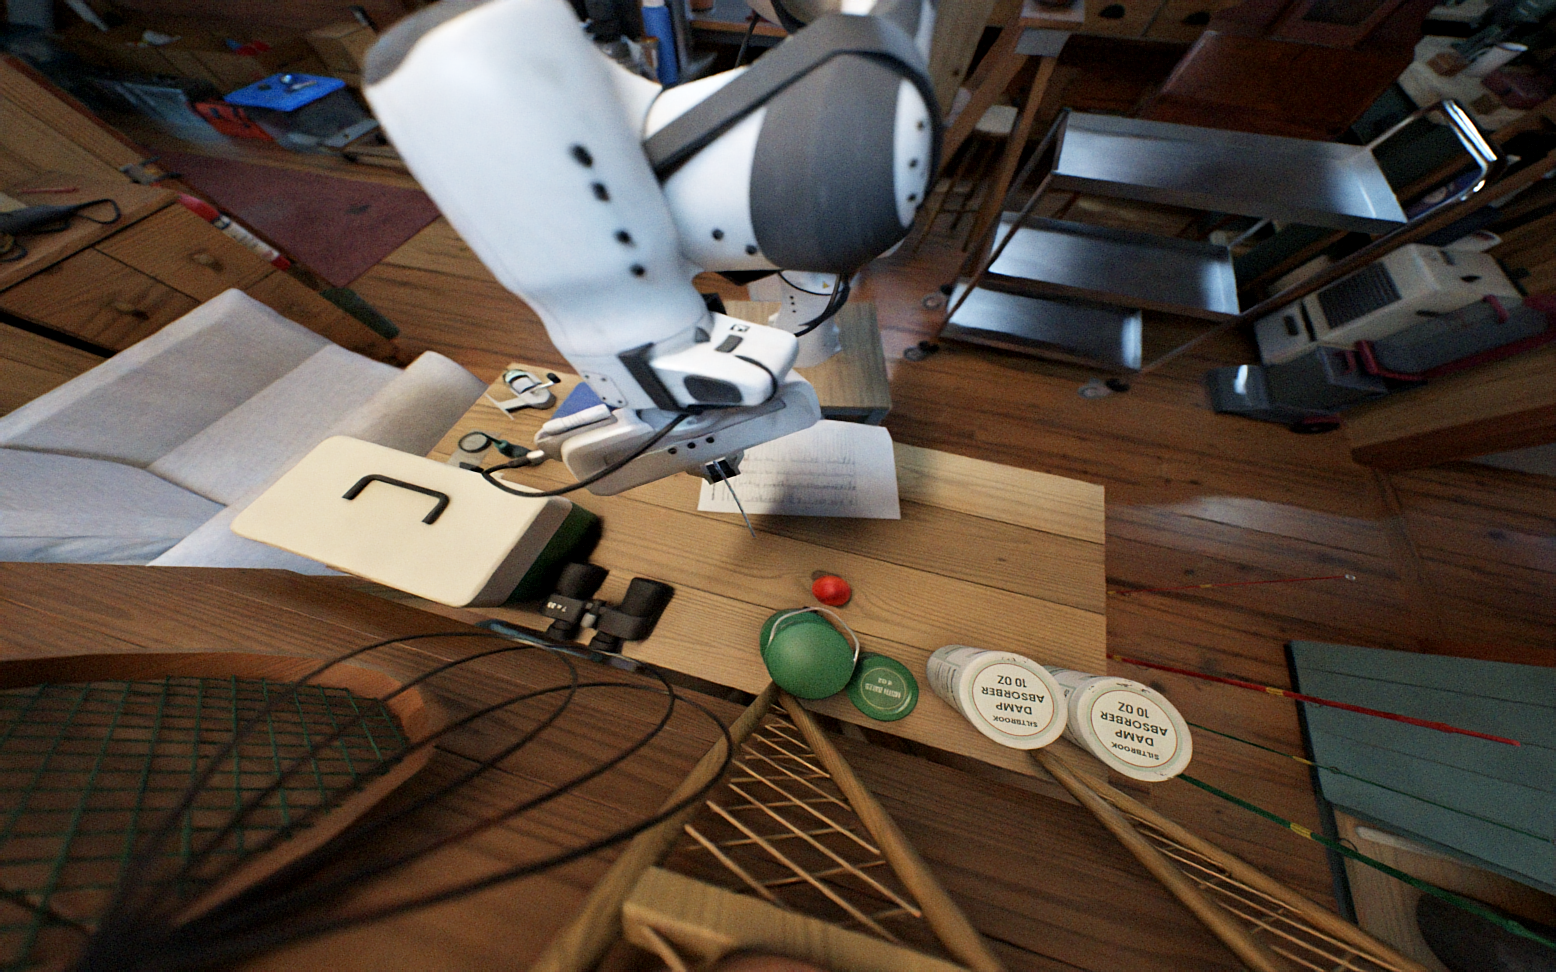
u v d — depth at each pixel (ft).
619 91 0.511
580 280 0.518
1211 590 4.272
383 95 0.382
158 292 3.465
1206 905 0.724
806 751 1.319
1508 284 4.138
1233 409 5.190
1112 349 5.066
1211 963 0.785
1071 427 5.262
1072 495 2.249
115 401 2.932
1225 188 3.216
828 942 0.475
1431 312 4.318
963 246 6.935
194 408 3.301
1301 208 2.899
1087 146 3.535
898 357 5.842
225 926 0.256
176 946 0.241
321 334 4.652
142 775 0.557
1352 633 4.070
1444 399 4.517
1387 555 4.455
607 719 1.172
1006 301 5.486
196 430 3.376
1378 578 4.333
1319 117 4.441
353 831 0.531
